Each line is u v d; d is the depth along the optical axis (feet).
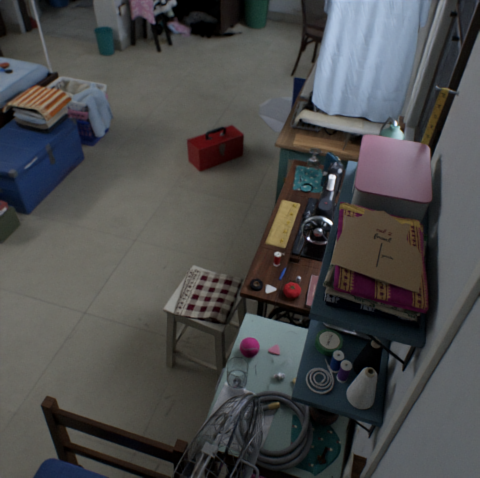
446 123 3.545
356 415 3.288
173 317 6.794
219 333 6.583
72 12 19.231
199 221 10.289
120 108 13.724
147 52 16.684
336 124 7.528
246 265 9.395
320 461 4.389
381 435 3.206
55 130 10.649
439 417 2.025
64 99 10.645
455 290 2.241
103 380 7.454
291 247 6.259
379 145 3.470
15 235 9.731
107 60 16.061
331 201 5.704
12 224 9.705
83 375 7.502
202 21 17.926
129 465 4.355
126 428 6.914
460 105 3.174
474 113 2.711
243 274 9.216
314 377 3.475
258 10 18.232
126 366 7.651
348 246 2.711
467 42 4.445
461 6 5.307
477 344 1.773
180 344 7.997
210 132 11.407
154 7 15.964
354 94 7.231
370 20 6.493
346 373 3.377
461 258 2.268
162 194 10.915
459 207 2.542
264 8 18.276
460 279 2.201
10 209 9.581
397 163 3.308
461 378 1.862
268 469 4.294
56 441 4.407
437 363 2.236
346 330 3.800
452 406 1.891
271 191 11.173
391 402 3.131
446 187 3.000
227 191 11.101
